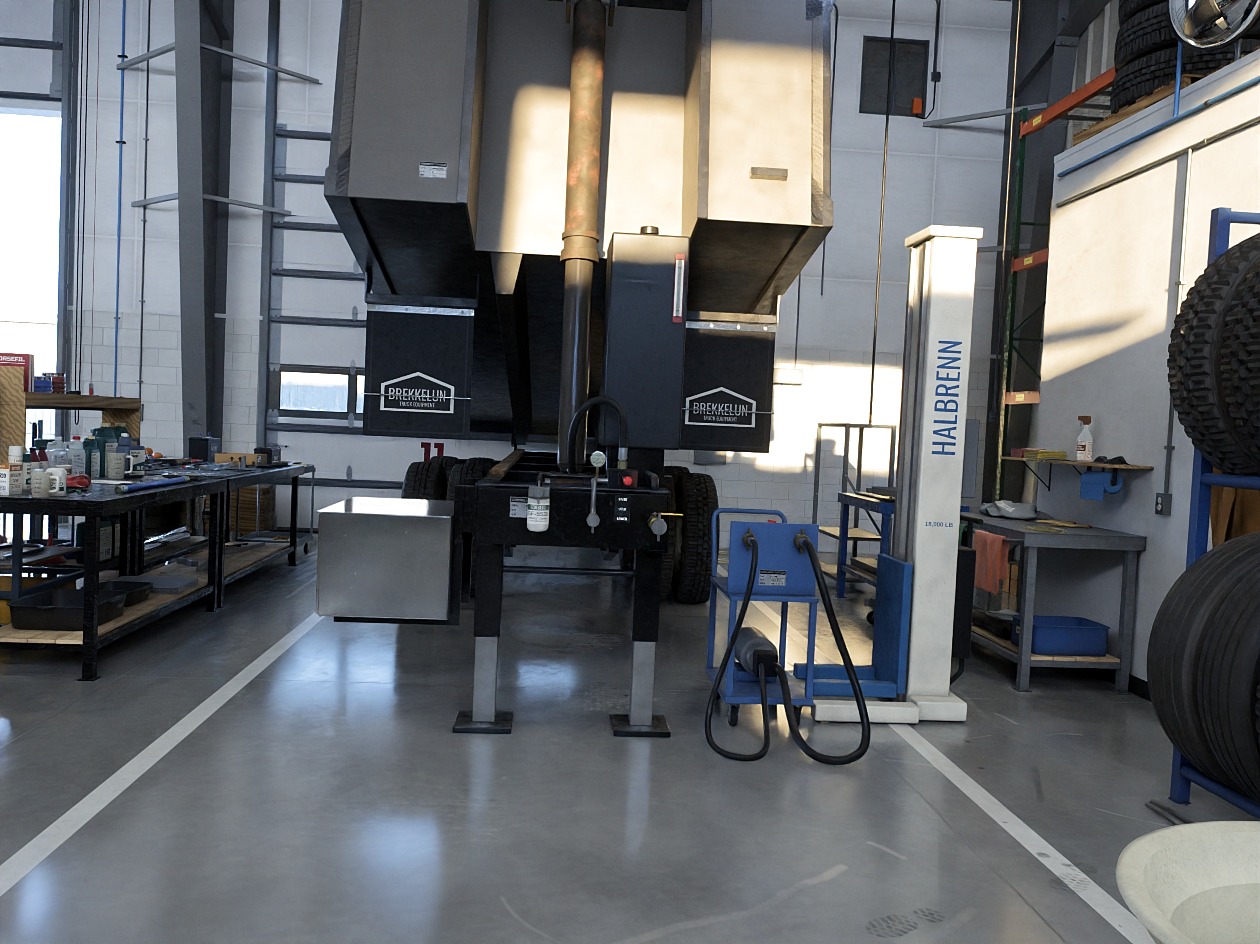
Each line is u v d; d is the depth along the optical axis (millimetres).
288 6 11418
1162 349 5712
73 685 5009
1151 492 5757
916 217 12064
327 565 4637
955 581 5144
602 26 5220
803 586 4797
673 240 4726
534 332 7011
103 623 5504
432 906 2917
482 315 6663
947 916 3002
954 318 5078
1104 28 10411
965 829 3680
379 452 11673
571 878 3136
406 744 4341
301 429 11541
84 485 5776
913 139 12018
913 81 12026
